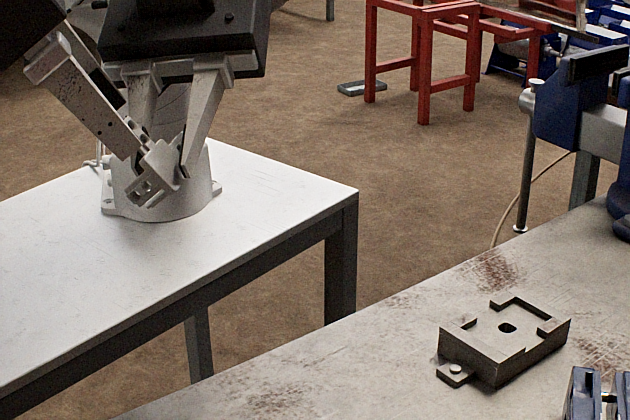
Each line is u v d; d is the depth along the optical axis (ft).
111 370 6.612
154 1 1.749
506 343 2.081
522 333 2.119
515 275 2.509
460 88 13.186
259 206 3.852
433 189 9.741
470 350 2.049
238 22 1.726
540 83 3.208
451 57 14.826
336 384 2.044
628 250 2.640
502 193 9.647
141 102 1.710
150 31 1.751
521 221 3.513
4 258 3.403
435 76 13.750
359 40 15.821
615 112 2.979
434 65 14.338
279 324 7.256
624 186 2.886
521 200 3.472
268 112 12.119
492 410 1.939
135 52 1.761
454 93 12.950
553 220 2.839
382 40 15.837
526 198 3.461
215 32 1.720
